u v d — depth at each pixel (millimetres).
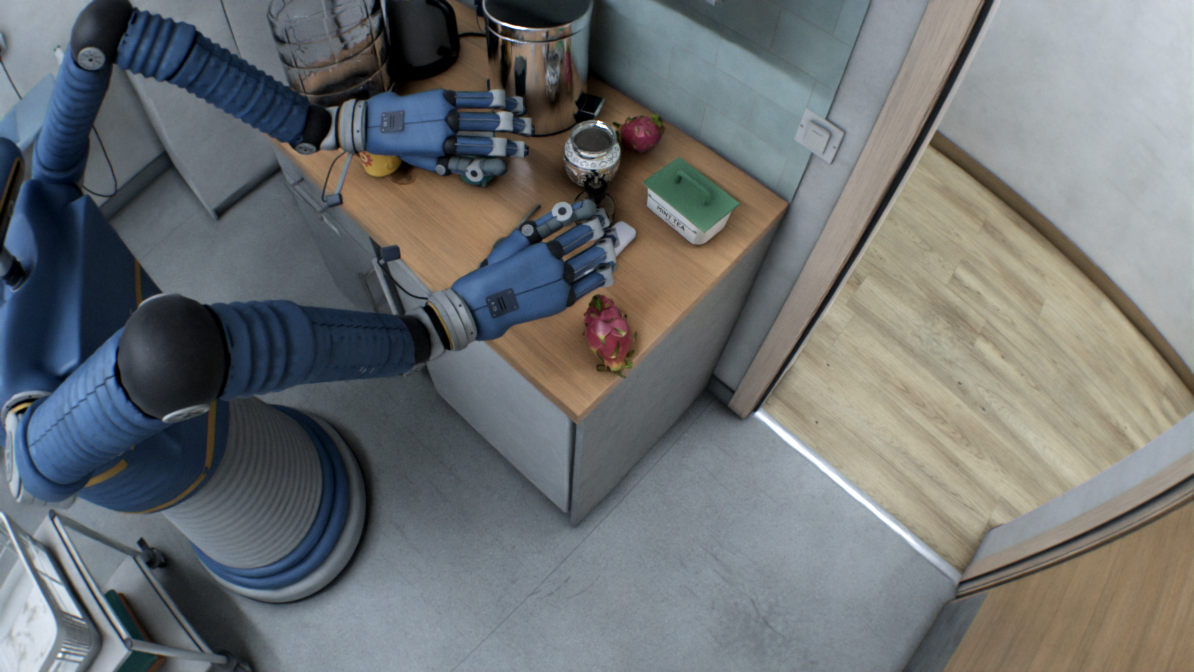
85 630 970
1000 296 2335
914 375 2145
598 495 1787
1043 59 1983
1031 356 2209
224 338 520
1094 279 2402
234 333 526
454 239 1203
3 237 579
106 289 859
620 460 1682
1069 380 2166
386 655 1647
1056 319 2303
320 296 2182
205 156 2063
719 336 1644
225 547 1382
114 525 1727
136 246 2259
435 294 904
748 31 1065
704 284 1181
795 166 1215
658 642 1711
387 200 1242
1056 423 2074
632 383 1210
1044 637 1067
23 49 1436
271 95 847
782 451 1997
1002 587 1457
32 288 681
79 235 807
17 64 1450
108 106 1994
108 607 1072
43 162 765
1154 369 2218
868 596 1780
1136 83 1671
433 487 1894
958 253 2422
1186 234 1830
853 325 2228
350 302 2176
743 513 1899
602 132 1220
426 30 1324
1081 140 2069
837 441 2019
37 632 970
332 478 1669
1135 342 2280
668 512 1894
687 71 1241
